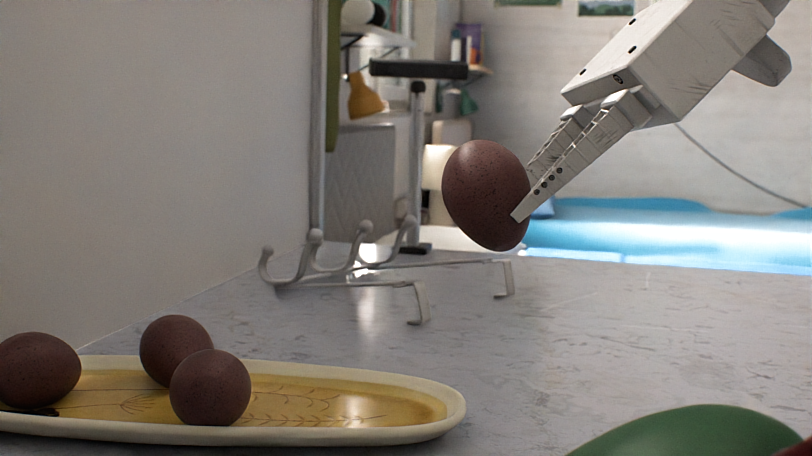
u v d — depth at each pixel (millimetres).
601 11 4215
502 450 613
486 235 533
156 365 670
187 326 685
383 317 985
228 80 1125
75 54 789
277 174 1325
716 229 3572
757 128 4114
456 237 2441
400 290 1131
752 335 958
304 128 1437
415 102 1397
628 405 716
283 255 1359
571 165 516
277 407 653
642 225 3477
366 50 3185
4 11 691
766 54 582
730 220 3894
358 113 2113
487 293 1130
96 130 831
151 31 922
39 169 748
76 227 808
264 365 725
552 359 841
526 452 611
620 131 511
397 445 616
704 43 499
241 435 576
